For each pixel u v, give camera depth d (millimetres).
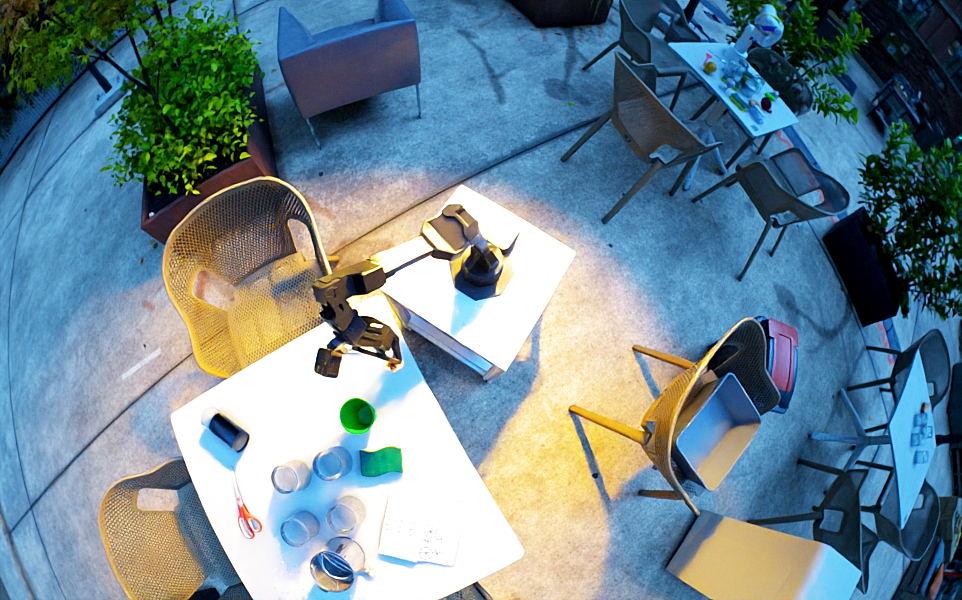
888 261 1669
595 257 1838
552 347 1696
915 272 1302
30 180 1853
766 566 849
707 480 1046
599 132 2092
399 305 1290
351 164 1916
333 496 802
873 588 1202
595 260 1833
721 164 2009
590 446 1578
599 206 1928
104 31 546
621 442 1588
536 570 1402
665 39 1859
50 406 1326
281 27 1321
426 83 2130
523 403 1619
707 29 2802
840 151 2505
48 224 1711
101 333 1532
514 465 1540
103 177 1857
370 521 791
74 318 1531
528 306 1153
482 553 785
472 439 1563
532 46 2322
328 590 633
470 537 796
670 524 1477
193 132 1101
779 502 1503
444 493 825
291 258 1270
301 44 1342
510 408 1609
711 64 1312
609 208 1930
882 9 2459
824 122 2624
